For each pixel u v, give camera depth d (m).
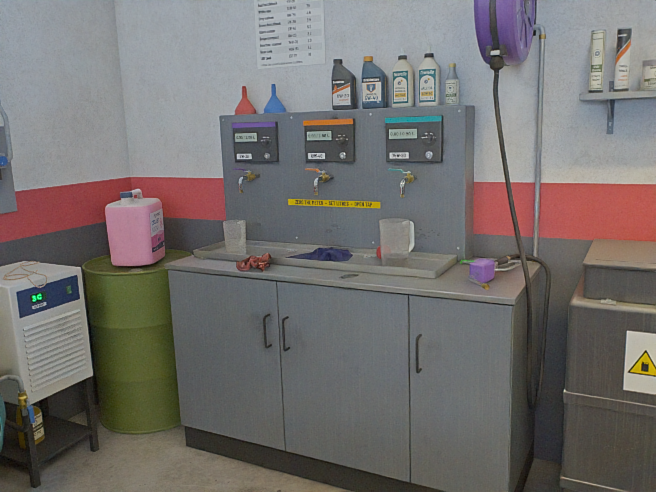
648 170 2.453
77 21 3.343
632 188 2.491
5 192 3.016
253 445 2.896
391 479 2.575
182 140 3.515
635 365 1.970
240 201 3.222
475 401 2.311
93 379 3.588
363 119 2.816
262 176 3.129
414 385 2.418
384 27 2.844
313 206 3.023
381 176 2.827
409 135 2.698
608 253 2.135
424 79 2.700
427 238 2.779
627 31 2.277
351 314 2.490
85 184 3.454
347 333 2.516
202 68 3.359
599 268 2.004
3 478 2.876
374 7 2.848
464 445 2.366
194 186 3.537
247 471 2.865
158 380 3.218
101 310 3.158
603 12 2.423
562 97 2.549
